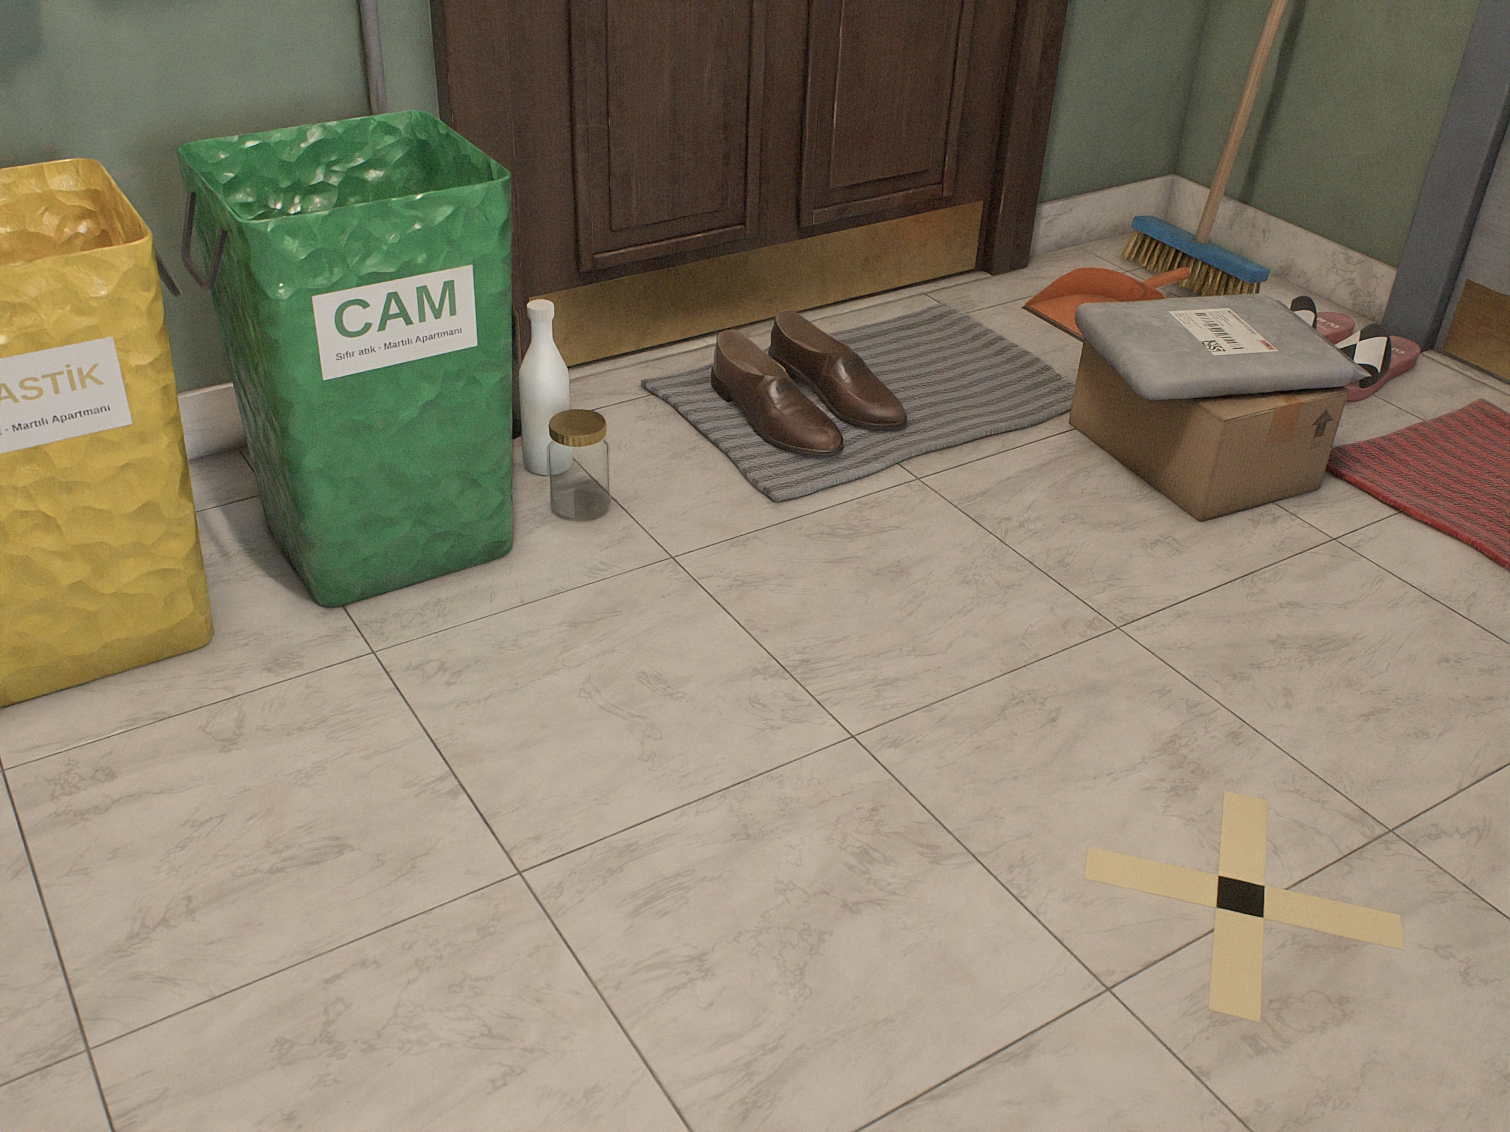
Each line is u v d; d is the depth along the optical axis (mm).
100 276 1395
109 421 1477
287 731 1574
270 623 1730
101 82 1737
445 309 1617
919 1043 1270
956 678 1690
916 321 2461
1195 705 1664
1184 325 2026
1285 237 2654
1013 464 2098
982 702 1655
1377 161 2466
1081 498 2028
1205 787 1552
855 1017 1291
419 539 1768
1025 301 2568
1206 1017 1304
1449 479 2093
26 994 1280
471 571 1833
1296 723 1644
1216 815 1517
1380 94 2427
